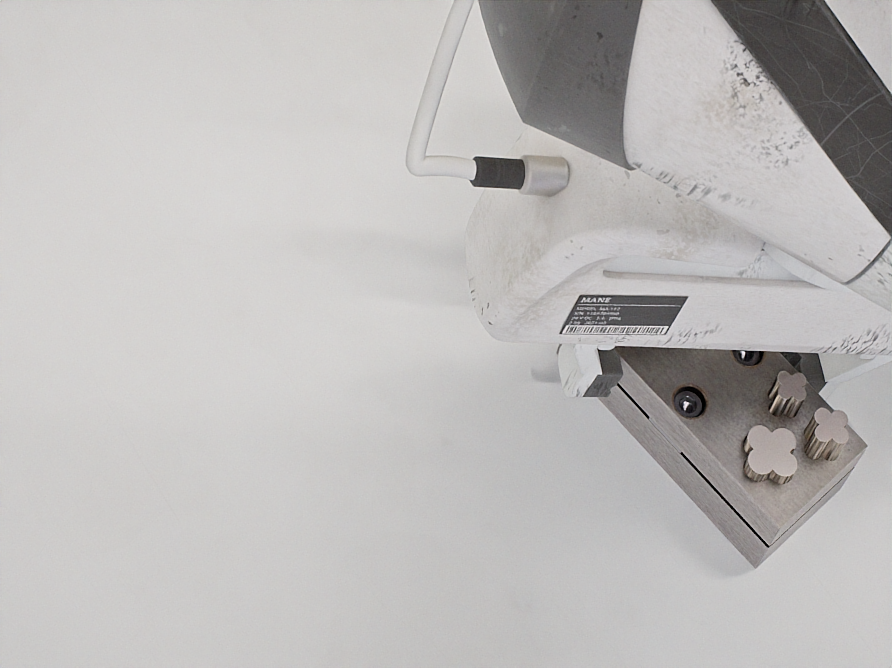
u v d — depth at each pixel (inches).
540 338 29.30
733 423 31.45
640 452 32.56
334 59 34.72
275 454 31.81
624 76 21.07
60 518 30.99
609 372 31.13
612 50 20.94
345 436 32.07
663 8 20.68
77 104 33.79
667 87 21.08
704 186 21.90
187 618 30.62
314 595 31.00
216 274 32.89
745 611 31.72
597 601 31.50
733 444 31.31
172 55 34.37
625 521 32.07
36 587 30.52
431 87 26.70
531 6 21.16
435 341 32.89
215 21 34.73
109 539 30.95
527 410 32.61
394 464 31.98
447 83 34.80
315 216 33.51
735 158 21.36
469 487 31.98
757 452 31.07
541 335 29.21
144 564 30.87
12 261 32.55
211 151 33.75
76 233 32.88
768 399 31.68
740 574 31.95
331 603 30.98
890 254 21.54
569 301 28.66
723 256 27.57
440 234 33.66
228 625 30.65
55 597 30.50
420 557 31.44
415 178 34.01
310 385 32.33
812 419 31.17
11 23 34.24
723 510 31.79
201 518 31.26
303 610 30.88
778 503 31.02
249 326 32.60
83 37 34.30
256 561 31.10
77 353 32.07
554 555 31.71
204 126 33.92
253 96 34.25
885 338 30.69
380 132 34.27
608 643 31.26
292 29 34.85
